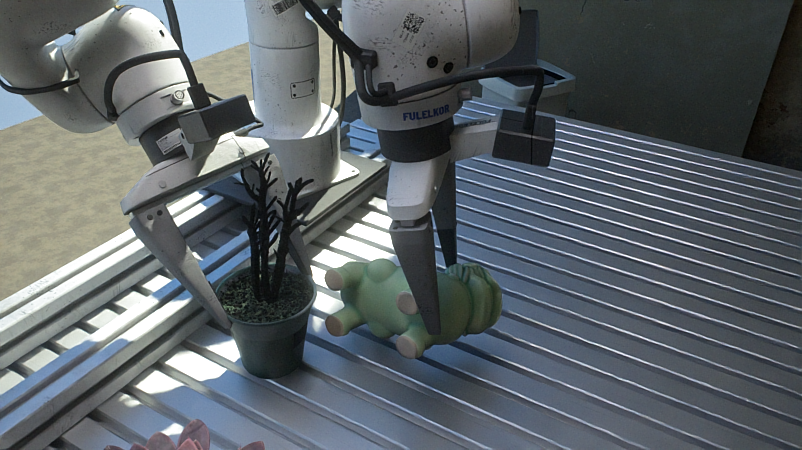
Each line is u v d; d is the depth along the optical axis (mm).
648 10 2505
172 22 592
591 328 678
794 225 865
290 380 604
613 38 2616
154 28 549
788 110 2517
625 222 859
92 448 534
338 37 428
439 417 572
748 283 753
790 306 721
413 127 465
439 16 431
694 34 2461
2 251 2018
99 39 533
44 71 507
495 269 770
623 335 679
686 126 2626
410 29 432
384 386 601
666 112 2641
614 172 979
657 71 2587
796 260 798
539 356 641
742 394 606
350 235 816
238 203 838
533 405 594
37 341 627
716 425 574
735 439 562
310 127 783
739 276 770
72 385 538
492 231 834
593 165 997
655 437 561
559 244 810
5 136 2703
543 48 2779
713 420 588
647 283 757
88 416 577
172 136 547
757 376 627
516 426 568
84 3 481
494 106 1187
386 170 927
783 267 783
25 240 2072
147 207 542
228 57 3634
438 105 462
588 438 558
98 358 564
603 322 687
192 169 558
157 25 555
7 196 2297
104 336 588
